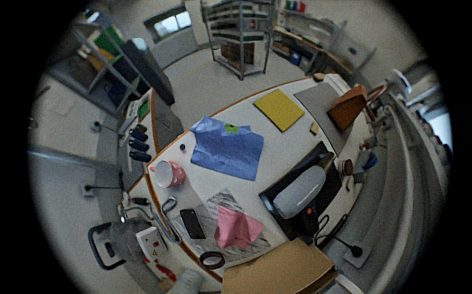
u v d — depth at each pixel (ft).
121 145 1.462
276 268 0.408
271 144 0.977
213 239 0.747
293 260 0.408
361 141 0.941
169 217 0.805
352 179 0.764
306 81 1.248
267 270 0.426
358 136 0.969
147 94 1.772
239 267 0.584
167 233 0.702
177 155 0.981
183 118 4.511
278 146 0.970
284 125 0.985
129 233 0.336
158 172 0.738
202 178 0.918
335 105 0.871
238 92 4.767
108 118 1.062
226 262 0.651
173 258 0.614
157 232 0.662
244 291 0.235
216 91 4.853
